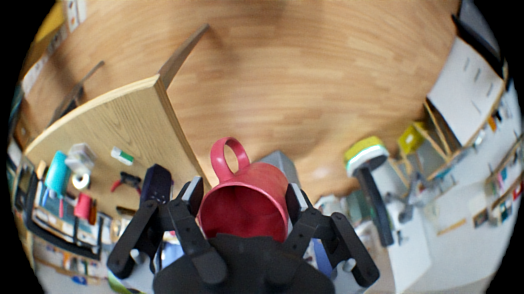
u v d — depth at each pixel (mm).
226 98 1017
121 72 648
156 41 593
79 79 503
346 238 81
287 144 1523
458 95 650
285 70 905
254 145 1467
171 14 500
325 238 102
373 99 1152
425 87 1008
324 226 99
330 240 102
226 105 1064
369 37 702
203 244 64
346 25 655
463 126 664
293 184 141
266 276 51
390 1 447
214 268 51
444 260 889
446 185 1181
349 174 1749
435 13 341
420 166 1621
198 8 519
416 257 1268
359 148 1559
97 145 198
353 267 64
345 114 1279
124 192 364
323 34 714
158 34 565
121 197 392
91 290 875
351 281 59
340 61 865
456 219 904
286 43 758
